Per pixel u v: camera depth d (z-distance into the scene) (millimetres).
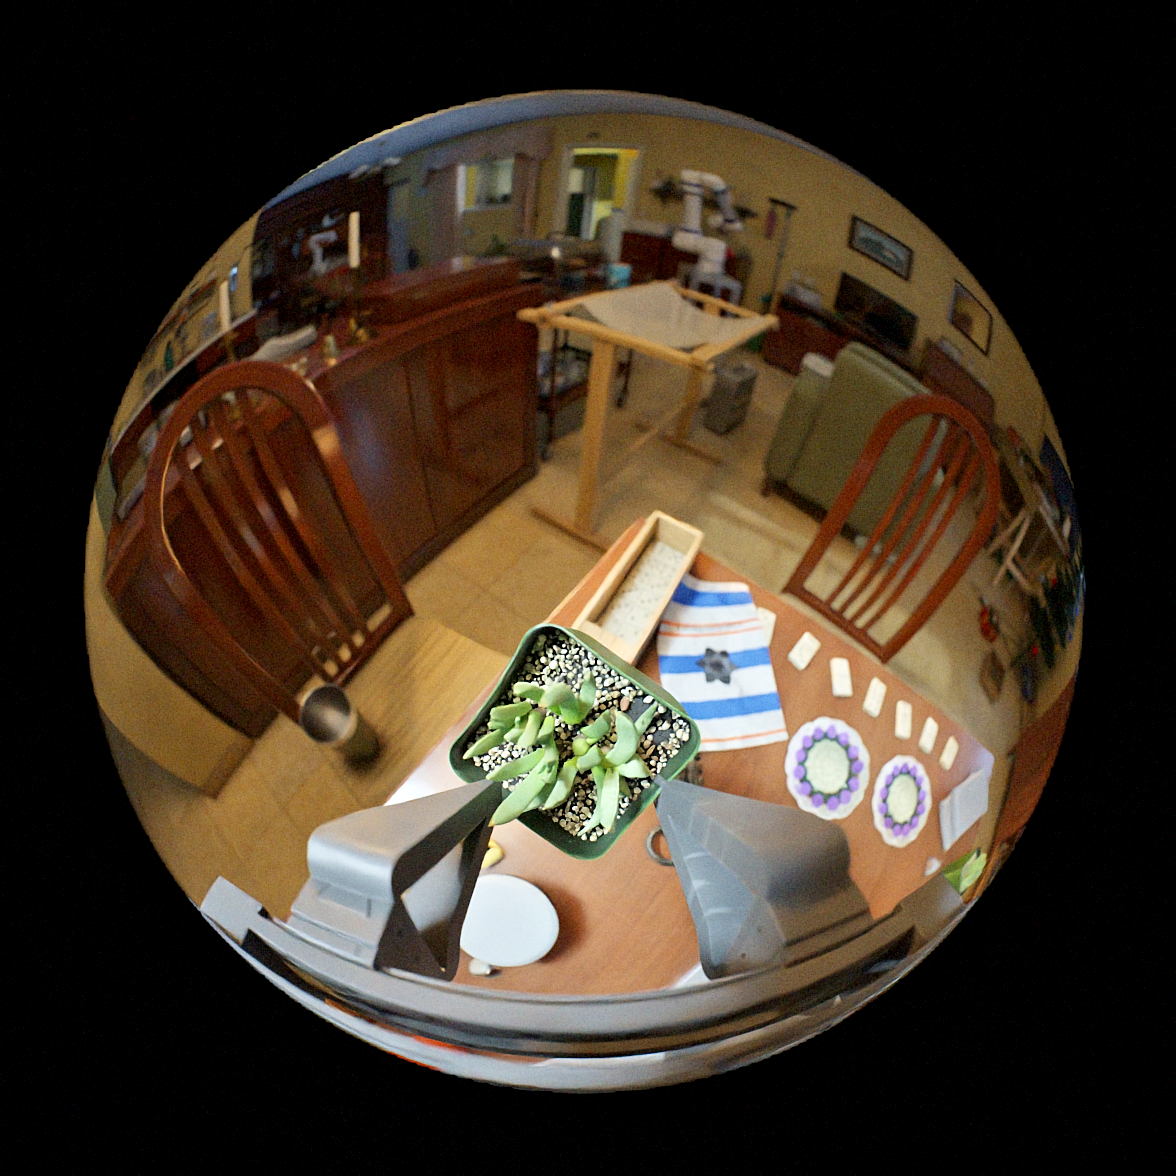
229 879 618
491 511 1588
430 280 814
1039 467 1255
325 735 519
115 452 750
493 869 308
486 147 2217
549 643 139
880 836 322
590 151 2977
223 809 778
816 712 419
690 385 1697
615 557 525
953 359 1842
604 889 305
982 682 1260
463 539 1497
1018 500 1913
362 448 919
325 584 1024
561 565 1462
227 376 284
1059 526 984
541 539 1524
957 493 503
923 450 522
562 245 1131
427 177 2882
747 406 2086
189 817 687
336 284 2436
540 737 111
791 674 446
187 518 532
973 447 1987
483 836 107
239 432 567
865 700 428
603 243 5843
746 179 1824
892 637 744
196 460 501
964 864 211
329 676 619
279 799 871
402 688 667
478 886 253
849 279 1986
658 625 472
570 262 1213
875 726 408
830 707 423
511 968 246
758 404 2378
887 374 1091
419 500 1222
